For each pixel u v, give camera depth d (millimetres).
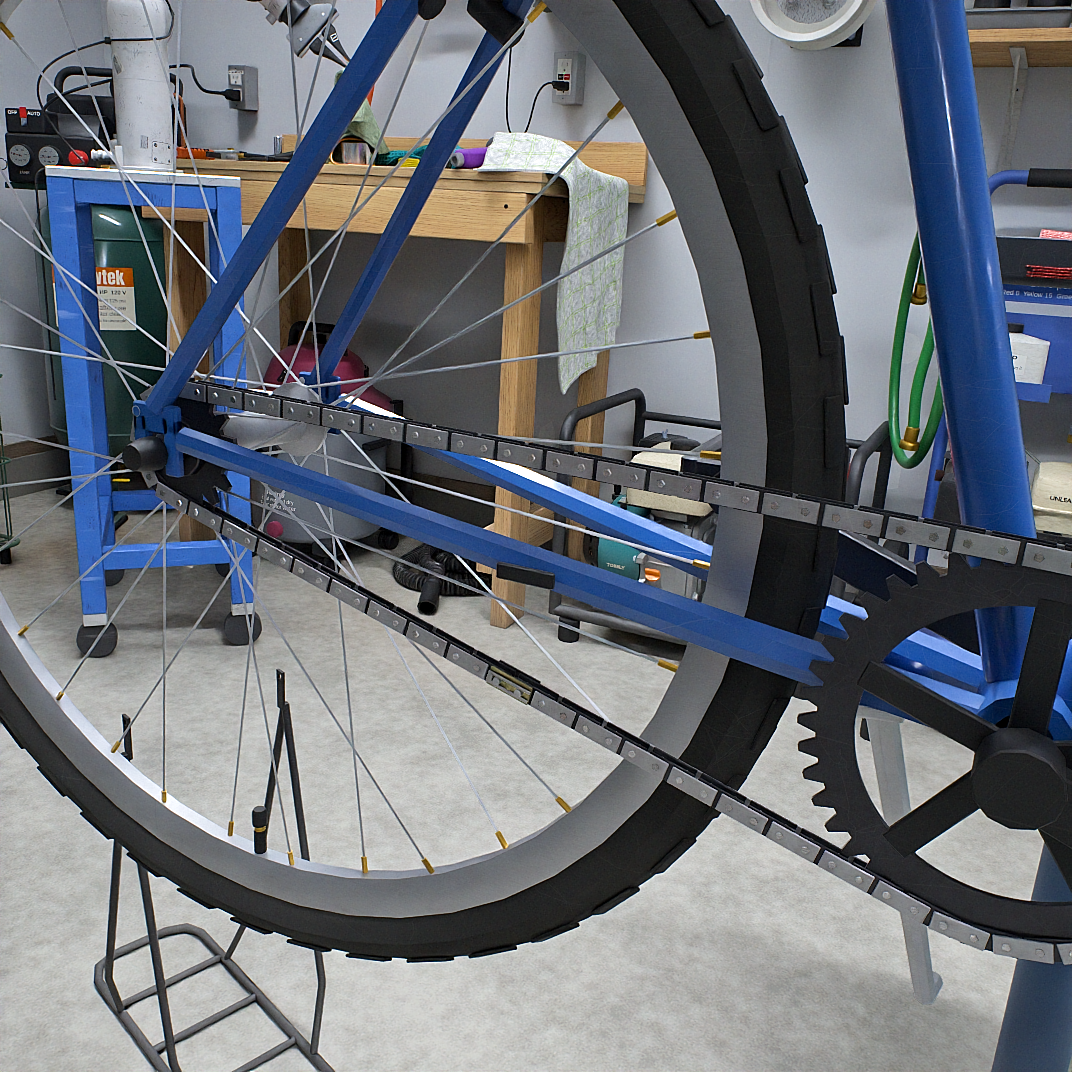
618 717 1780
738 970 1192
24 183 2431
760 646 458
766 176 433
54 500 2834
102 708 1712
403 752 1627
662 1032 1095
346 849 1375
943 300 418
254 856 698
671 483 445
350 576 569
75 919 1215
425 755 1622
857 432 2213
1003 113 1950
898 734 504
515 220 521
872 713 490
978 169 405
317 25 2080
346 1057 1040
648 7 436
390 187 1950
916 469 2178
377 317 2680
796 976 1187
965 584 404
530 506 2294
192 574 2339
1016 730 401
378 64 463
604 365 2364
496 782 1556
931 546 403
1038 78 1911
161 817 726
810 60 2075
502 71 2366
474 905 613
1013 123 1944
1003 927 431
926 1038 1106
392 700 1796
